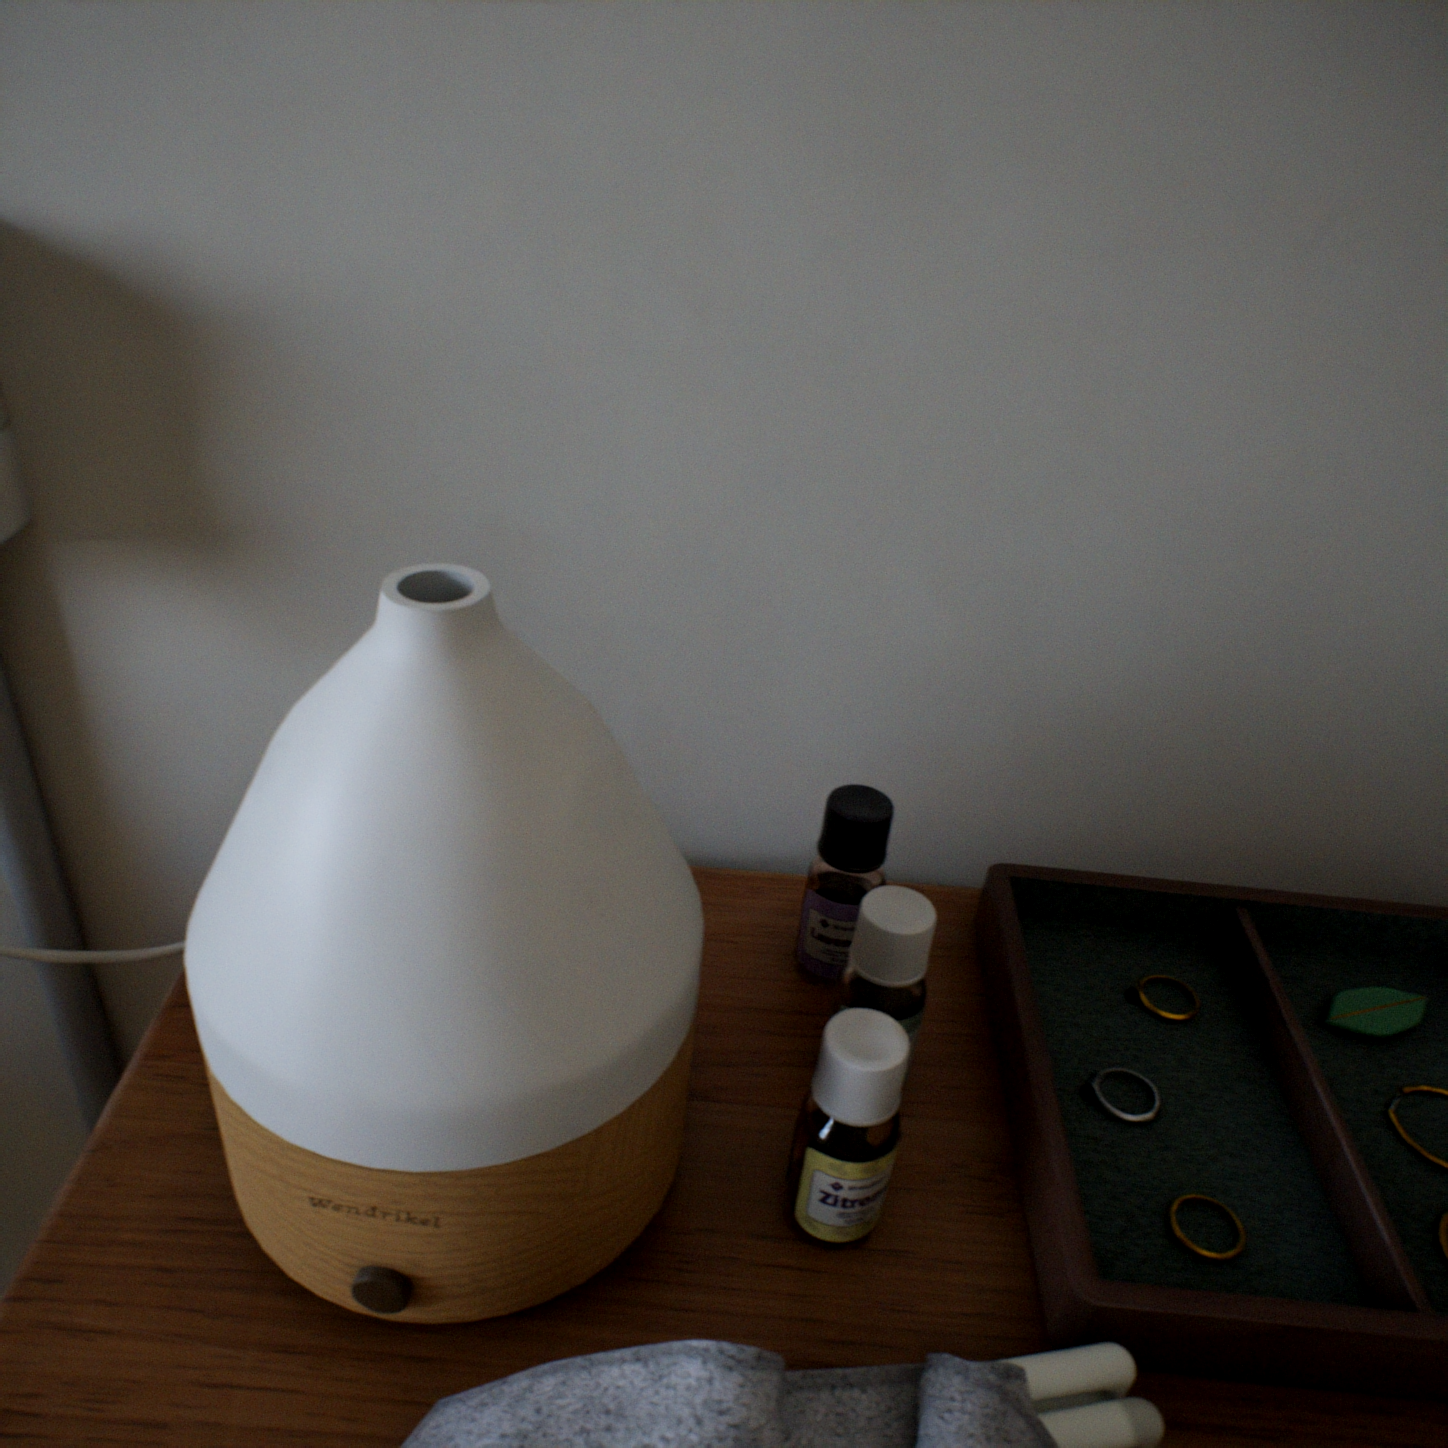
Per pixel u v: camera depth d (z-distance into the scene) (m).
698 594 0.418
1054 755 0.451
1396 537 0.399
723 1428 0.229
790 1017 0.399
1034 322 0.364
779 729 0.448
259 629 0.431
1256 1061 0.390
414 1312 0.291
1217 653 0.425
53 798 0.476
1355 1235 0.330
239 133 0.342
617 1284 0.315
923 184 0.344
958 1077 0.383
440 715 0.244
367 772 0.243
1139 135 0.335
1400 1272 0.309
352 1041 0.248
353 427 0.389
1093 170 0.340
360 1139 0.256
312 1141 0.261
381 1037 0.247
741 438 0.387
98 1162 0.334
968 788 0.460
